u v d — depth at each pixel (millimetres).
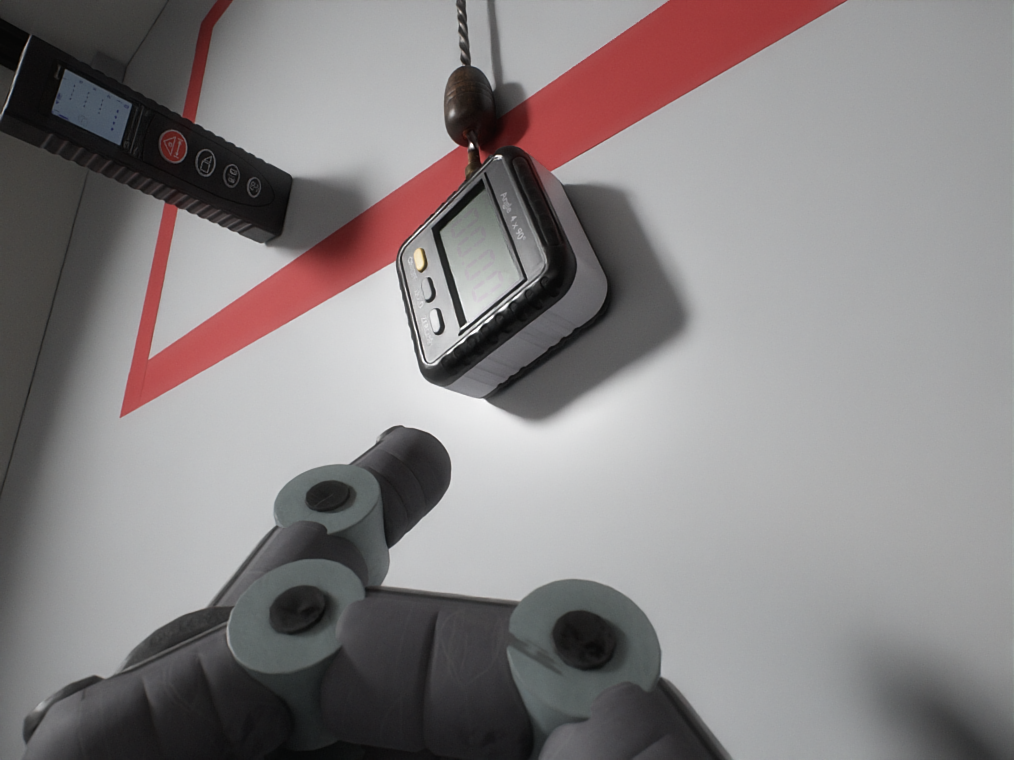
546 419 173
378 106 293
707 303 148
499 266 165
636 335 159
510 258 163
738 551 128
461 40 234
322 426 254
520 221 161
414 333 181
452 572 183
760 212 144
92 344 567
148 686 52
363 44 323
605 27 197
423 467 95
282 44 413
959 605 102
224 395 332
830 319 127
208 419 338
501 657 54
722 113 159
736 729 120
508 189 168
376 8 323
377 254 259
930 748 100
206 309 385
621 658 54
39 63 254
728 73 160
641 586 141
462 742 53
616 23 194
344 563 78
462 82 214
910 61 130
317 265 295
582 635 56
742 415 135
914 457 112
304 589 60
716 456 137
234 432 311
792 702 115
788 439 127
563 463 165
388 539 90
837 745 109
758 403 133
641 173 172
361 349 249
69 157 274
